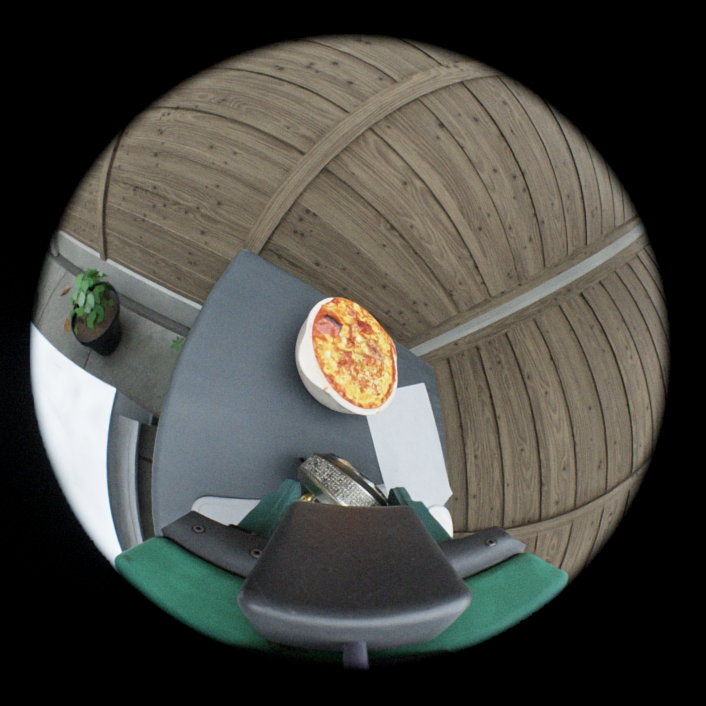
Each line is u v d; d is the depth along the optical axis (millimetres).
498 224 279
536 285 376
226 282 178
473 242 332
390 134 169
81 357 189
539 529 163
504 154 141
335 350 183
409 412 329
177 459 92
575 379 265
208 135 119
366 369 204
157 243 281
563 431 252
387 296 496
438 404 439
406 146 185
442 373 603
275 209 279
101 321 221
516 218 252
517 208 231
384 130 163
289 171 229
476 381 503
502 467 347
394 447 266
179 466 91
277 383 184
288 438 168
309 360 158
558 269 305
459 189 239
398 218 311
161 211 217
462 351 571
